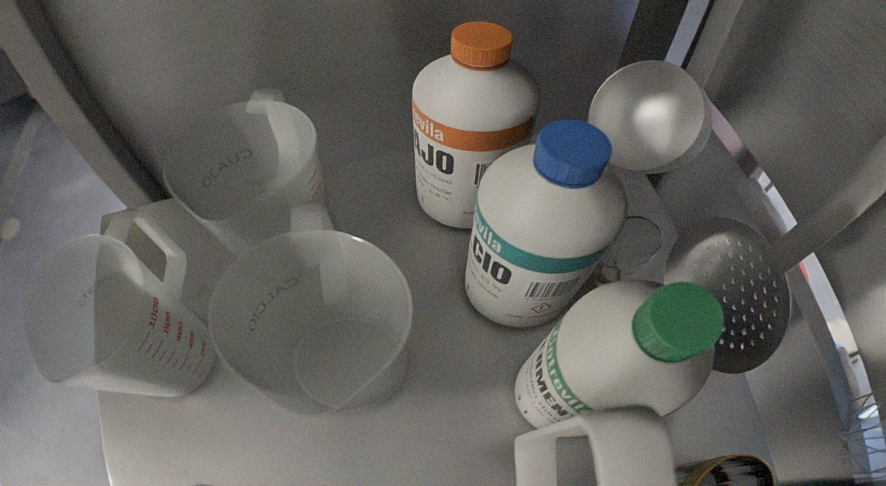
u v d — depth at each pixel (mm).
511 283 335
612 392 228
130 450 346
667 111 366
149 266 448
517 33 485
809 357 394
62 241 1472
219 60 427
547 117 635
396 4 420
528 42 501
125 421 361
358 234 470
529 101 338
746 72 372
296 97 506
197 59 417
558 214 273
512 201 282
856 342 300
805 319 400
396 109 563
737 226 299
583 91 597
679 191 596
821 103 295
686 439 363
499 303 377
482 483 350
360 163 516
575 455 361
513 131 345
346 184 501
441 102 332
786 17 292
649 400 224
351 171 510
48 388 1175
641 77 359
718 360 325
